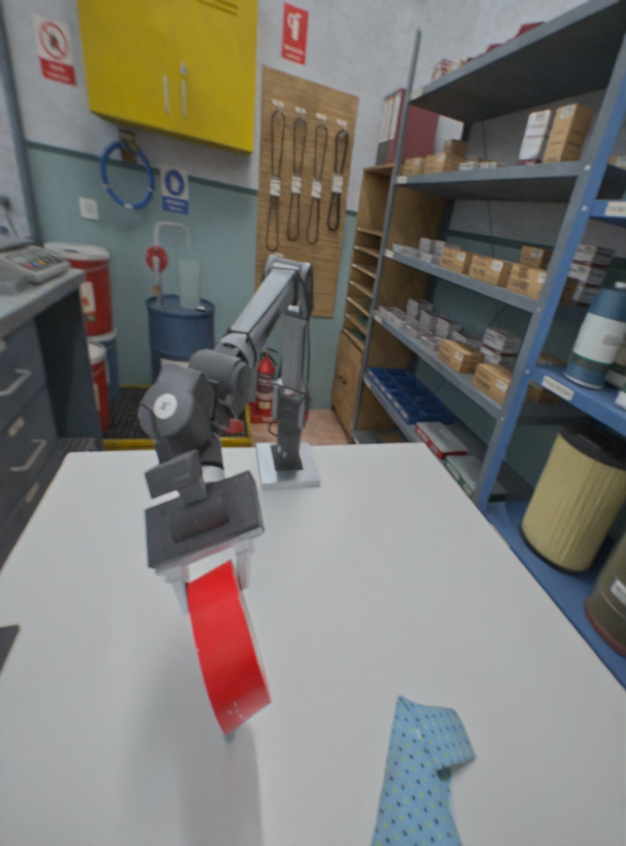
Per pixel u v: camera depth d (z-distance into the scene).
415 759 0.434
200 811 0.386
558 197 1.261
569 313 1.027
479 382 1.282
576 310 1.030
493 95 1.445
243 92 1.753
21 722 0.421
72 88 1.757
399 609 0.633
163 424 0.349
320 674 0.521
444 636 0.605
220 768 0.417
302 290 0.630
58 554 0.607
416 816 0.399
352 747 0.456
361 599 0.636
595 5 0.859
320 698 0.495
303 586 0.638
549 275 0.976
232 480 0.396
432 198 2.003
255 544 0.697
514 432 1.595
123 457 0.842
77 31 1.686
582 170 0.887
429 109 1.759
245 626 0.321
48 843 0.350
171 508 0.385
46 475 1.163
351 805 0.410
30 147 1.794
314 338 2.662
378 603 0.635
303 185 2.220
